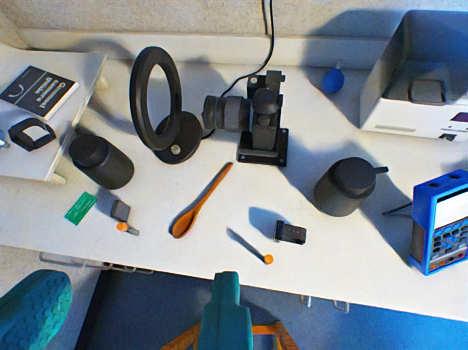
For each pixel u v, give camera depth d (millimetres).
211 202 576
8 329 82
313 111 658
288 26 639
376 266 491
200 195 585
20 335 89
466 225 426
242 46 694
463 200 399
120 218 544
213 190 580
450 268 479
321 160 597
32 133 578
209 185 594
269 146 498
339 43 642
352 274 489
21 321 90
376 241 511
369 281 482
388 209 535
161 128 651
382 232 517
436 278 474
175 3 628
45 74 640
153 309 1304
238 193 579
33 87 623
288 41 659
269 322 1236
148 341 1245
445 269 479
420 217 417
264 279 499
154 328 1267
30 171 534
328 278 490
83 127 700
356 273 489
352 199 437
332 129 630
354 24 610
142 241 551
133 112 431
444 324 1173
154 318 1286
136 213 580
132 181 616
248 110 469
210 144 642
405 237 509
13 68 678
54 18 722
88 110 725
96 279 1282
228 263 517
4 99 614
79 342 1193
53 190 624
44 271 106
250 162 603
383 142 603
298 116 655
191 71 756
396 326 1185
